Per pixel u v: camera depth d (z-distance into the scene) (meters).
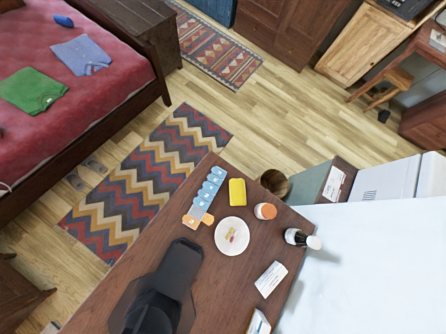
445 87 1.743
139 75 1.082
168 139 1.449
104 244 1.117
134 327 0.317
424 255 0.267
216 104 1.667
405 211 0.334
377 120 1.976
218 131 1.561
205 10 2.068
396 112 2.082
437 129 1.660
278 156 1.581
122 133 1.404
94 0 1.166
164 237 0.448
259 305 0.432
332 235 0.462
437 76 1.715
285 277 0.464
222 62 1.869
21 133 0.781
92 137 1.039
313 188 0.943
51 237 1.087
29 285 0.906
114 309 0.375
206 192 0.482
